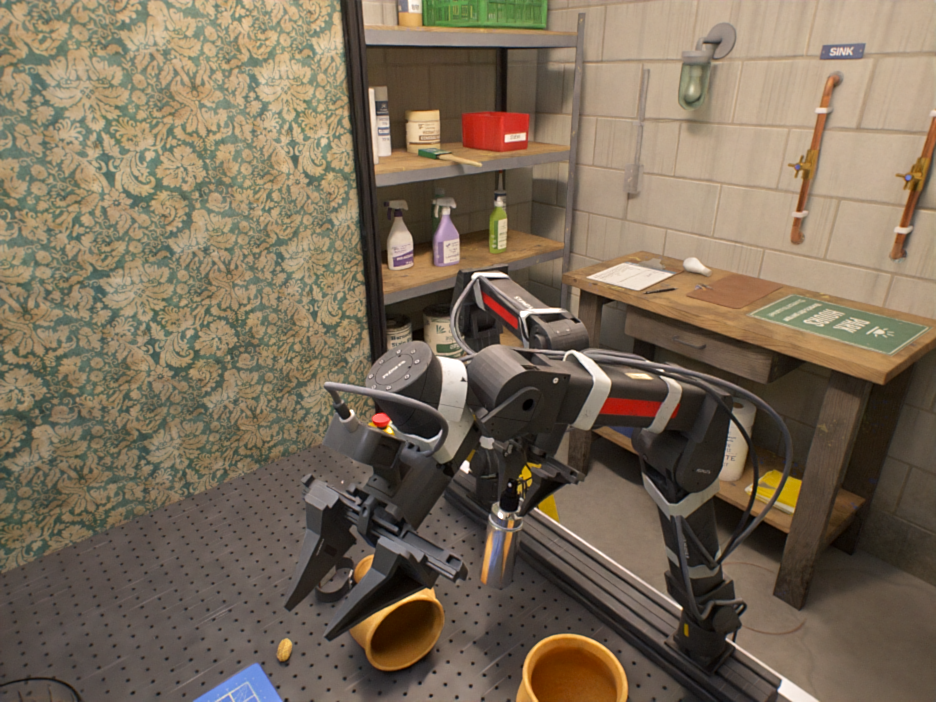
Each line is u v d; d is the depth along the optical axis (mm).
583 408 574
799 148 2069
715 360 1981
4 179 920
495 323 1071
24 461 1055
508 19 2167
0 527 1065
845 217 2021
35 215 957
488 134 2358
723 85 2203
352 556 1111
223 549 1131
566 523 2414
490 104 2715
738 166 2238
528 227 3112
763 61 2084
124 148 1003
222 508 1235
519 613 993
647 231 2604
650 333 2147
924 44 1760
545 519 1135
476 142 2423
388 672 901
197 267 1134
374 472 505
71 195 978
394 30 1847
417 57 2421
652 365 610
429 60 2458
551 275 3111
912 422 2039
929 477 2048
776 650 1900
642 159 2530
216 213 1125
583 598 1000
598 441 2936
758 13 2057
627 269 2383
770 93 2092
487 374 541
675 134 2391
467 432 528
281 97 1136
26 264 969
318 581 503
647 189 2549
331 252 1301
